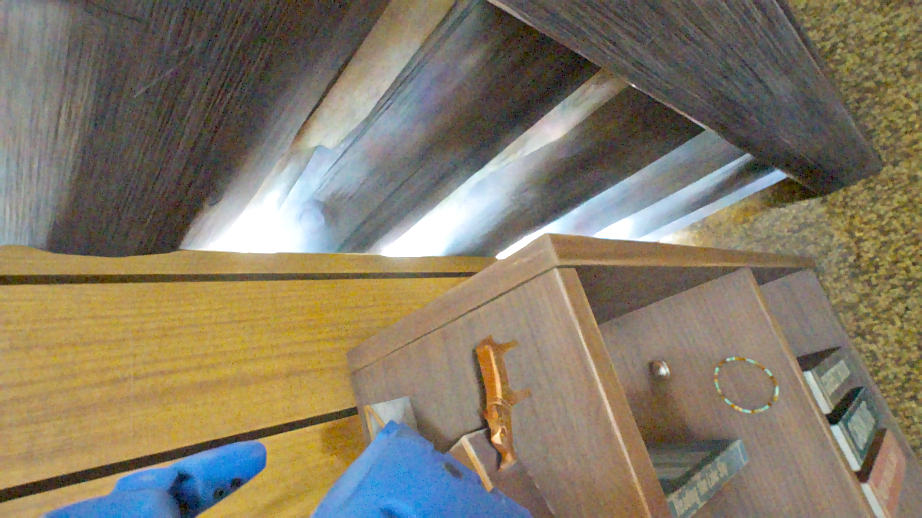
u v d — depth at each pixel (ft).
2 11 0.616
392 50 1.018
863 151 2.083
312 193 1.418
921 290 2.419
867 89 2.568
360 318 1.562
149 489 0.318
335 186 1.382
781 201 2.852
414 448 0.351
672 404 1.939
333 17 0.753
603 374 0.861
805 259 2.568
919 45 2.423
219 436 1.156
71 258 1.112
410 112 1.154
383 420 1.133
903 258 2.467
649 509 0.783
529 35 0.979
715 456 1.591
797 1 2.793
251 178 1.098
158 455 1.097
